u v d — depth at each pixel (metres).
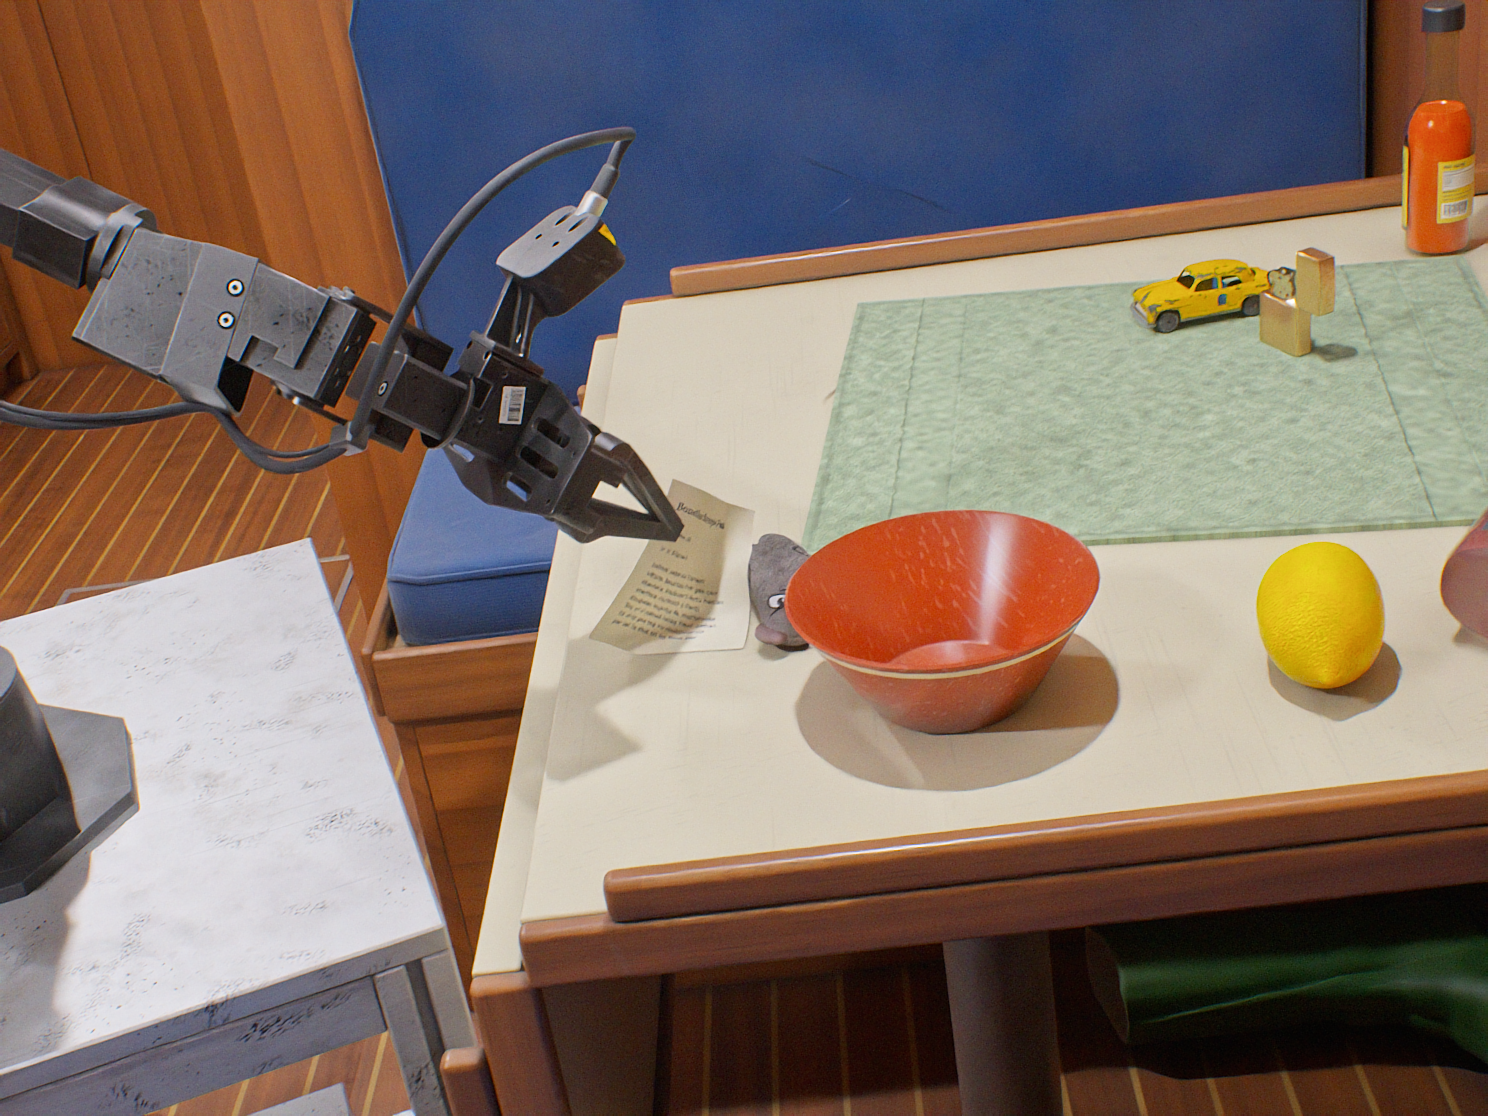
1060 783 0.851
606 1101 0.998
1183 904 0.801
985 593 0.959
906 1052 1.746
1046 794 0.845
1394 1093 1.627
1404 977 1.644
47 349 3.669
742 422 1.247
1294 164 1.904
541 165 1.896
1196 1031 1.677
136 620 1.264
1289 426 1.129
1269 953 1.680
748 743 0.912
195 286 0.837
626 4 1.822
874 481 1.135
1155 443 1.132
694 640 1.003
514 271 0.885
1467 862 0.793
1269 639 0.879
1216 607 0.967
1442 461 1.065
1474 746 0.836
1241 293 1.269
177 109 3.461
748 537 1.040
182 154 3.500
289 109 1.951
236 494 3.055
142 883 0.997
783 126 1.883
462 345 1.981
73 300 3.625
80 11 3.379
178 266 0.838
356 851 0.998
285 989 0.916
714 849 0.841
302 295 0.836
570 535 0.920
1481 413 1.111
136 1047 0.899
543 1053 0.833
